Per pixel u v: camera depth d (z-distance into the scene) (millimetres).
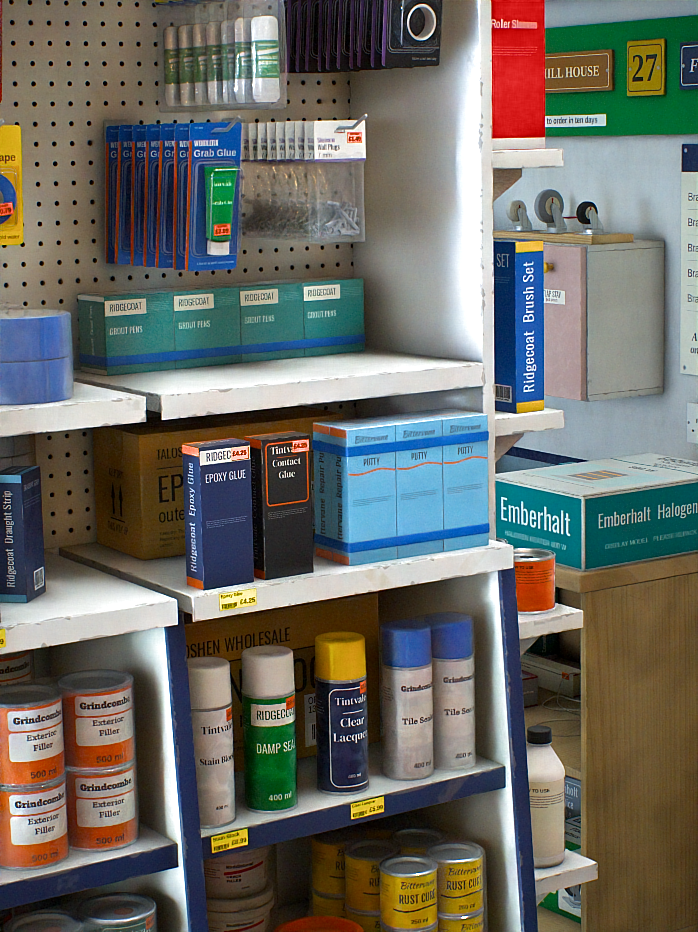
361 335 2752
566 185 4695
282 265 2759
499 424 2660
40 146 2540
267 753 2463
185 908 2382
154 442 2515
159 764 2399
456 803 2750
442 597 2726
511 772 2633
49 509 2611
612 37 4488
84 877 2316
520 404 2698
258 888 2722
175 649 2348
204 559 2351
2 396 2270
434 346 2679
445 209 2626
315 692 2545
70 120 2558
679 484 4045
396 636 2566
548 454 4858
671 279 4429
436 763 2635
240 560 2380
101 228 2601
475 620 2667
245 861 2697
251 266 2732
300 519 2421
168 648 2343
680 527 4061
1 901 2261
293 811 2484
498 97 2616
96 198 2592
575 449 4770
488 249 2576
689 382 4416
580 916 4219
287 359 2679
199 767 2415
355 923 2612
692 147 4324
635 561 4005
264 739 2461
